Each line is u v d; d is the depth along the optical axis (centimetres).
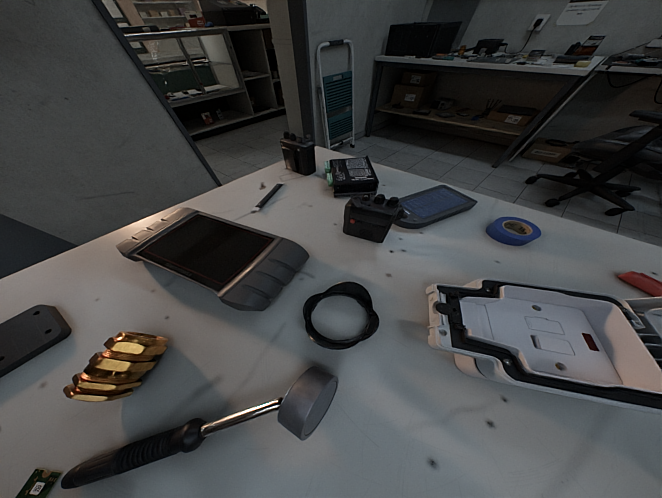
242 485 14.4
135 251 24.6
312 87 149.5
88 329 22.0
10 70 68.9
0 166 80.4
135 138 102.0
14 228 102.3
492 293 17.9
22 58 69.0
